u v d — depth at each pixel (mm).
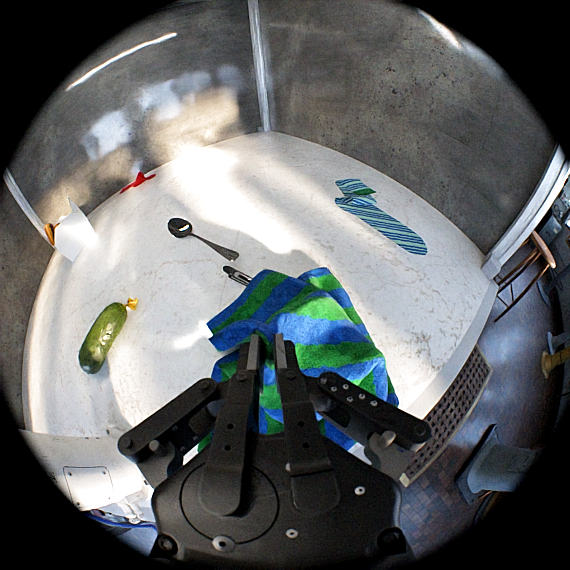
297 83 439
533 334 616
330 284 224
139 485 77
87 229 379
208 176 475
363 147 442
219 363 168
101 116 270
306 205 342
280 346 107
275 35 260
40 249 339
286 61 370
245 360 99
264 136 736
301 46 266
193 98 499
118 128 388
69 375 154
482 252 266
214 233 313
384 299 225
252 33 269
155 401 161
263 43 331
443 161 255
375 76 225
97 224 452
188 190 435
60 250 276
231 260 271
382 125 333
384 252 269
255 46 343
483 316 194
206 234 313
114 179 570
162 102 429
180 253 292
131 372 179
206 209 362
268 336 114
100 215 499
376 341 196
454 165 236
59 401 114
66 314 231
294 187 386
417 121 243
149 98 370
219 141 777
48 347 175
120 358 189
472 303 206
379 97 272
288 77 441
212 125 679
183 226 324
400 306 218
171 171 585
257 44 334
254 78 535
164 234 330
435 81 124
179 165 616
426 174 319
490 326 795
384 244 279
